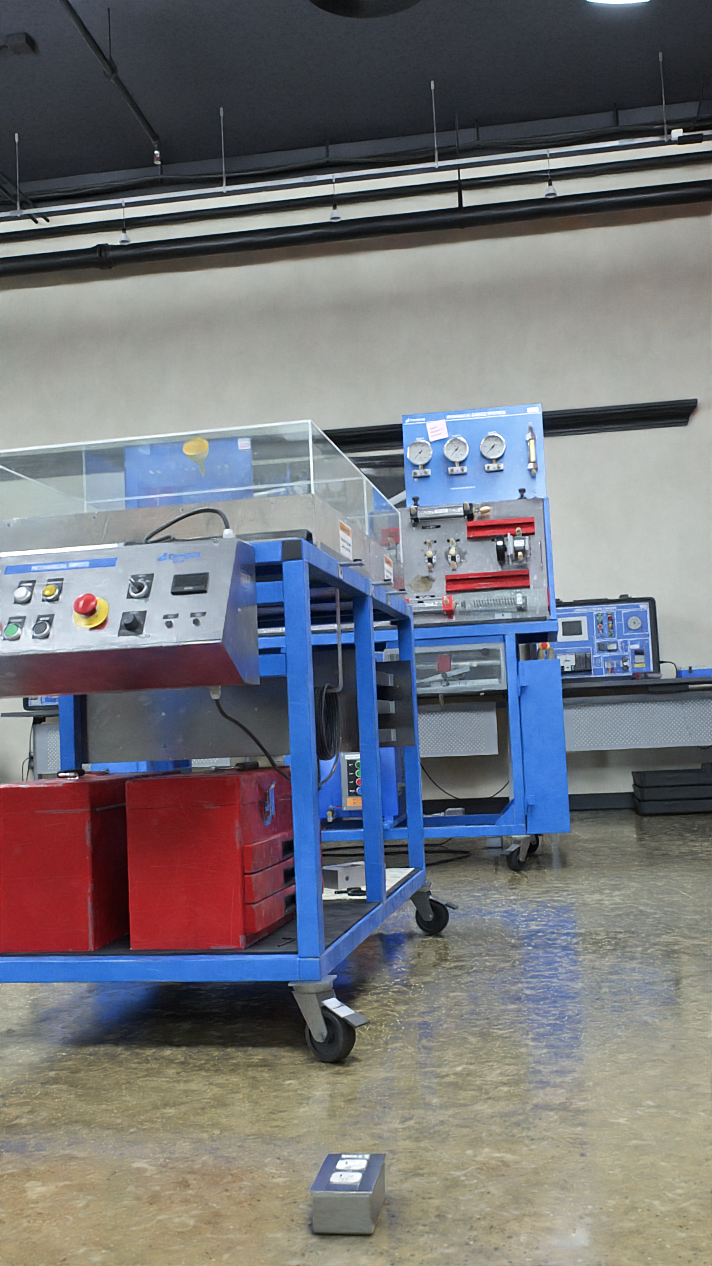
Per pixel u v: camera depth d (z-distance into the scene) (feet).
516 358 24.236
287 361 24.963
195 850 6.831
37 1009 7.987
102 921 7.043
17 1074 6.423
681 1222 4.152
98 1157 5.077
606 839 17.567
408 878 9.582
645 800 21.424
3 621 6.330
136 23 20.349
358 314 24.805
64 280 25.858
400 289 24.708
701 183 22.656
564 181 24.353
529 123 24.249
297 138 24.533
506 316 24.330
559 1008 7.337
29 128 23.640
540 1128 5.182
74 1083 6.202
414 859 10.254
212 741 8.793
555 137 23.789
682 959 8.642
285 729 8.691
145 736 8.898
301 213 25.154
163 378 25.351
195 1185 4.707
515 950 9.283
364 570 8.692
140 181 25.068
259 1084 6.031
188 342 25.325
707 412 23.580
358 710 8.468
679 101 23.767
